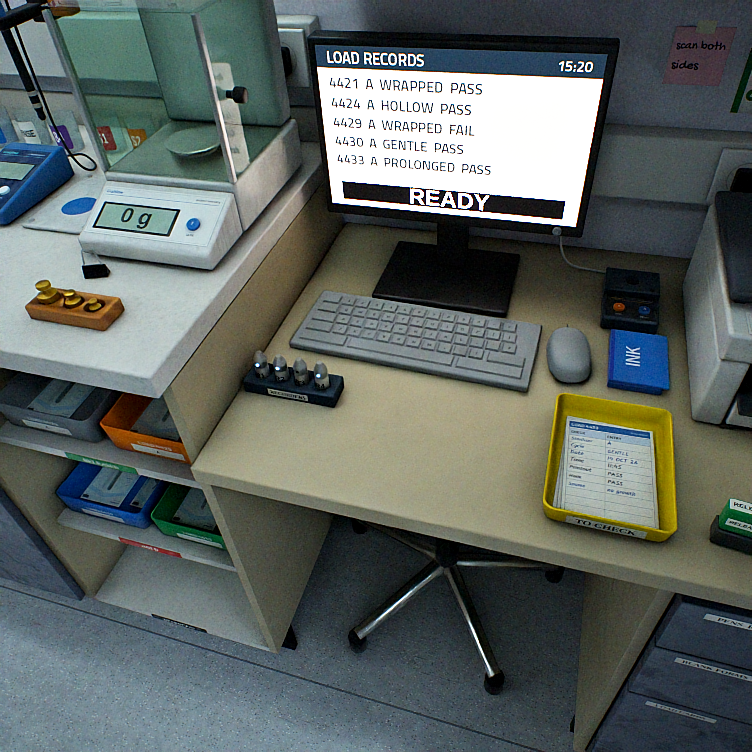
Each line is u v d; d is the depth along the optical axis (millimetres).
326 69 863
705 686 799
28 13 812
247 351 902
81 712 1290
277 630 1225
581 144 831
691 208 1007
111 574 1385
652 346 883
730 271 746
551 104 808
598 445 771
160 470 948
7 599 1484
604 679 949
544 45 765
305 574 1340
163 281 818
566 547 683
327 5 960
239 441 822
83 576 1303
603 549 679
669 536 670
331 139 933
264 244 898
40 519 1157
